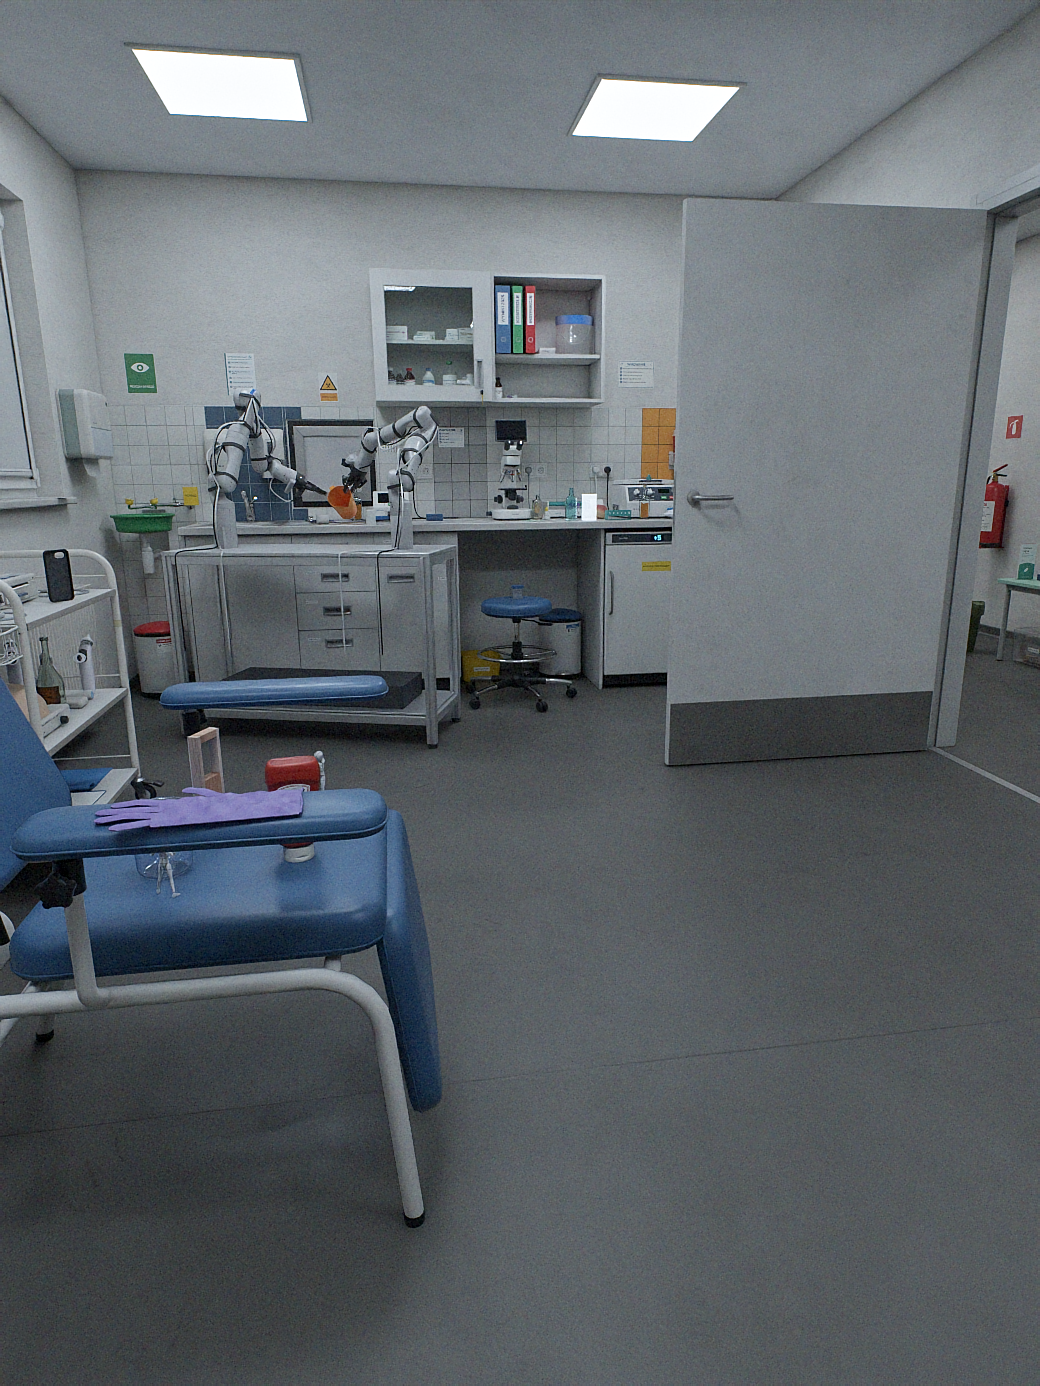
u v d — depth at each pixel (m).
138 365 4.459
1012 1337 1.145
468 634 5.070
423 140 3.891
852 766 3.391
